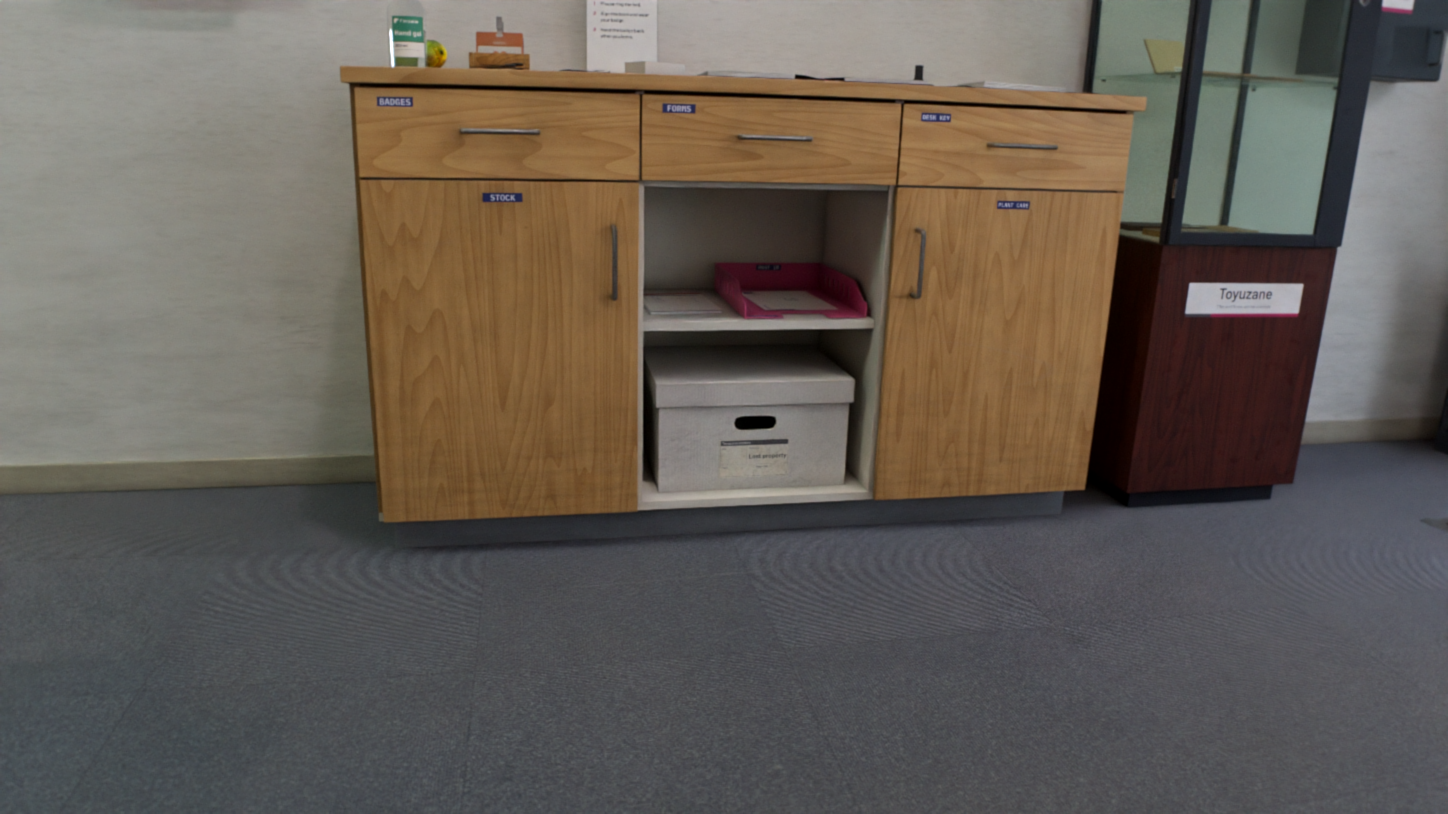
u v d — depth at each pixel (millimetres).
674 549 1982
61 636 1565
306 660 1532
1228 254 2099
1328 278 2166
